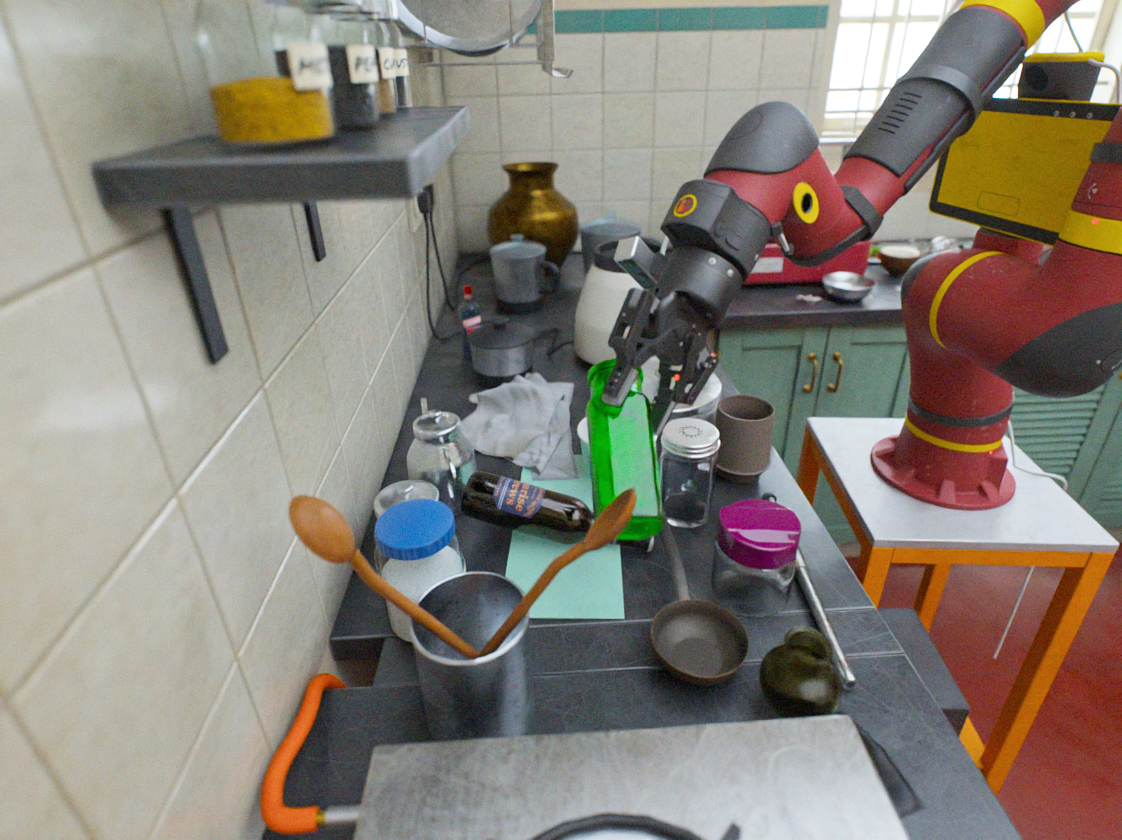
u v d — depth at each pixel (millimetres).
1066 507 960
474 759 472
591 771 463
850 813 433
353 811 464
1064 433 1749
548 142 1870
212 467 452
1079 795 1310
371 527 843
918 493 982
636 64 1789
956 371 920
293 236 624
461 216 1954
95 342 338
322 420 684
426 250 1287
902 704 598
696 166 1923
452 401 1149
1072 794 1312
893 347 1605
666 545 719
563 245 1713
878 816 431
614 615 699
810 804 439
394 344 1043
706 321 622
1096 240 646
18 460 285
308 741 578
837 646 639
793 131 601
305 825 458
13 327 285
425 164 388
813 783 452
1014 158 821
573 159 1895
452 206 1887
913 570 1887
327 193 349
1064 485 1033
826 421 1199
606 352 1212
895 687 614
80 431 324
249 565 502
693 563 770
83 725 318
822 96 1902
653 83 1813
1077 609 945
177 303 417
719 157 619
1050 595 1790
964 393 926
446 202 1757
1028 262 772
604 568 763
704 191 581
